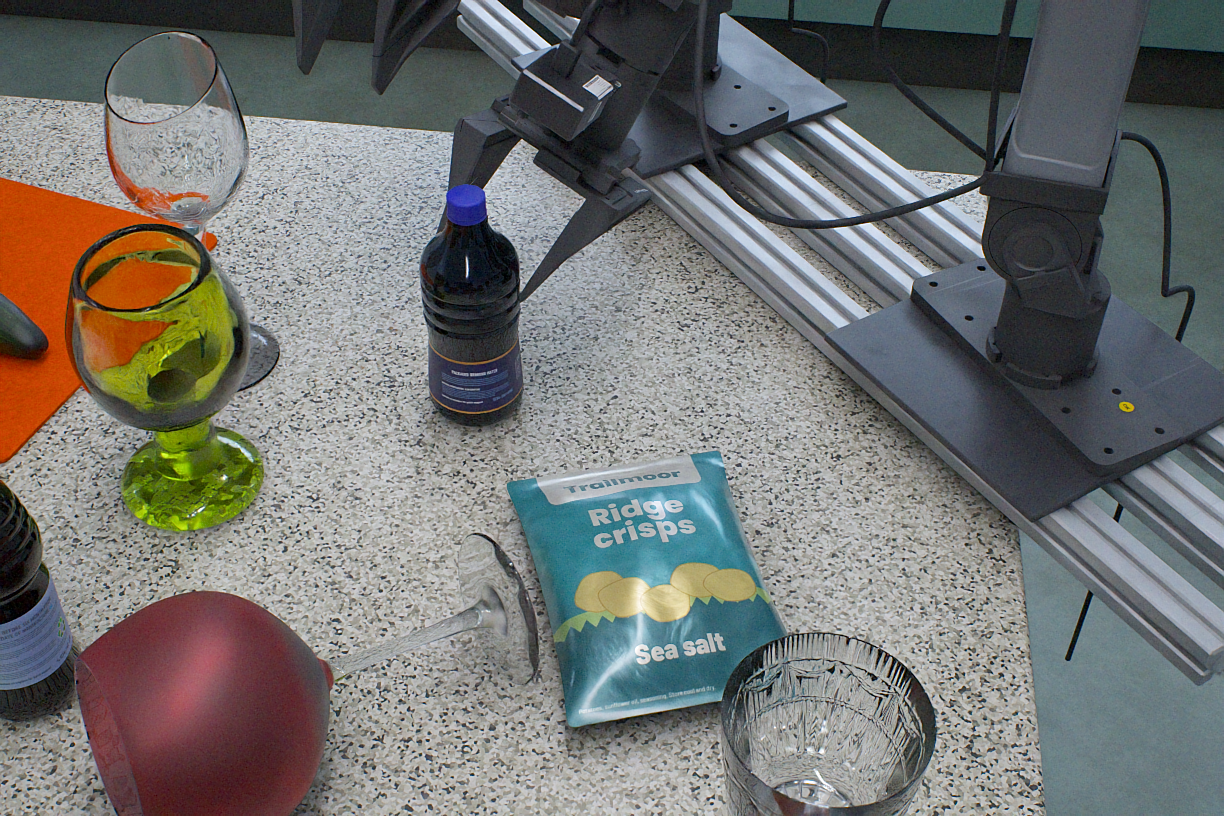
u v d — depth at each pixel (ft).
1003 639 2.949
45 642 2.677
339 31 9.243
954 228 3.731
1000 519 3.176
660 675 2.757
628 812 2.660
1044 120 2.878
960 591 3.034
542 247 3.814
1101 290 3.146
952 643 2.940
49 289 3.644
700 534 2.947
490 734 2.771
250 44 9.237
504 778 2.705
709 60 4.050
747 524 3.153
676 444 3.318
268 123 4.192
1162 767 5.647
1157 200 8.239
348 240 3.820
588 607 2.829
